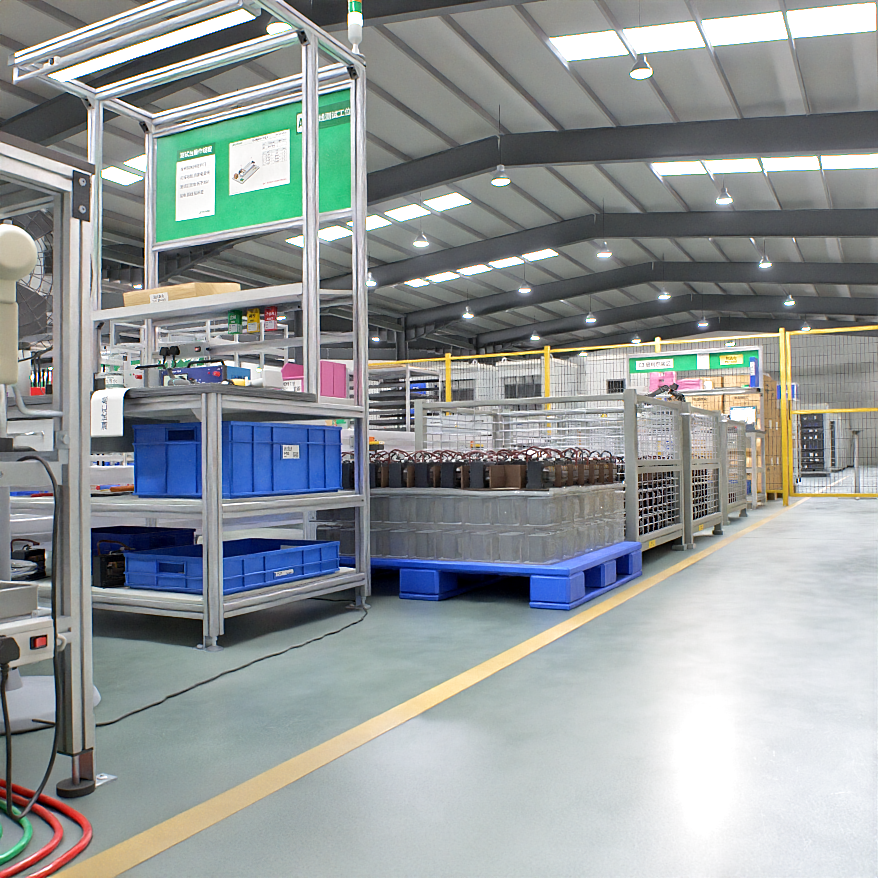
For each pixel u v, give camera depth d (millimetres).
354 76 3130
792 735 1602
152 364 3591
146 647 2464
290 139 3287
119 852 1146
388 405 9283
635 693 1920
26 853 1142
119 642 2535
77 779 1364
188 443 2607
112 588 2676
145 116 3588
